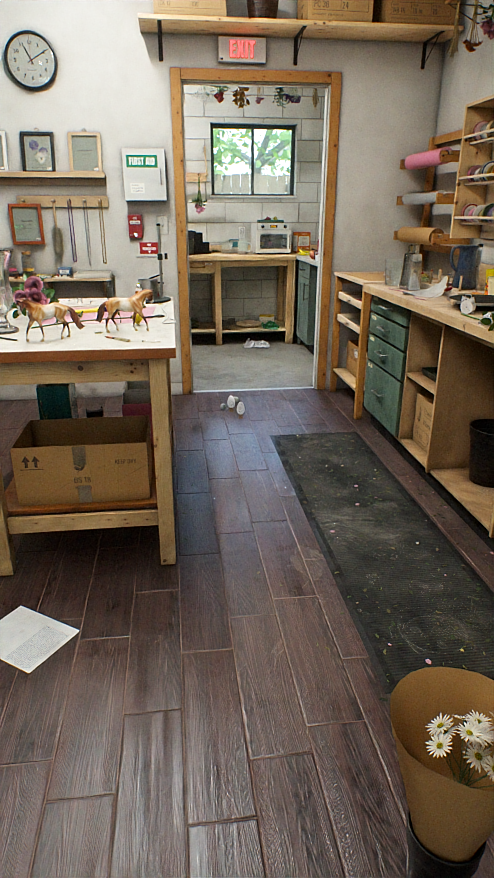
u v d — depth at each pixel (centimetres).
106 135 375.1
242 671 175.9
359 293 422.3
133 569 226.0
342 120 388.9
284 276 635.9
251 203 615.9
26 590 213.5
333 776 143.1
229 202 612.9
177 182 388.8
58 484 220.5
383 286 336.9
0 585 216.5
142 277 409.5
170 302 290.6
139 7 352.7
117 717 159.8
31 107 364.4
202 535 249.9
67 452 216.4
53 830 130.6
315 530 253.2
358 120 390.1
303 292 545.9
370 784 141.1
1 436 360.0
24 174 367.9
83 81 362.9
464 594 210.6
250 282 645.4
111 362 199.4
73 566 227.9
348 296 397.8
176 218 396.8
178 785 140.8
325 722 158.3
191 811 134.8
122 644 186.8
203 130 585.5
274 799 137.5
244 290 647.8
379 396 338.9
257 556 234.6
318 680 172.5
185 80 369.3
